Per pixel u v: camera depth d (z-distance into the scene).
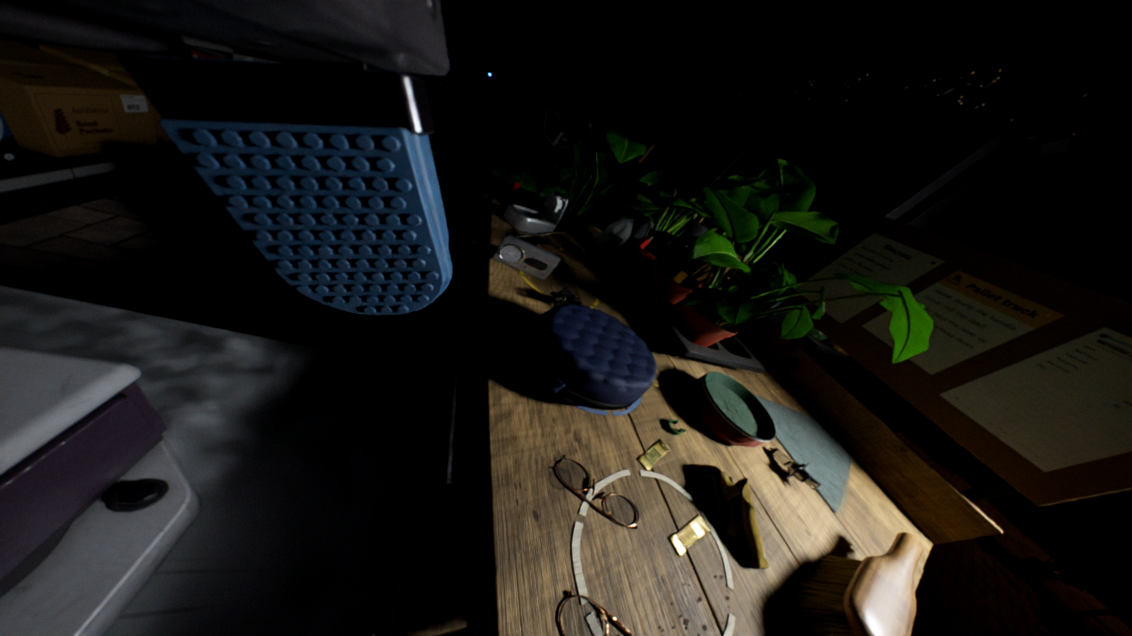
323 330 1.007
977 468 5.033
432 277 0.069
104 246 0.806
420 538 0.507
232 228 0.780
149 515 0.176
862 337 0.769
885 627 0.224
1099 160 3.705
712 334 0.570
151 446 0.196
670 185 0.726
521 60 9.291
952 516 0.529
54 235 0.752
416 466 0.330
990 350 0.574
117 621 0.158
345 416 0.331
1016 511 4.438
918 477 0.585
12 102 0.687
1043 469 0.474
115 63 0.970
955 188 0.933
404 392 0.396
